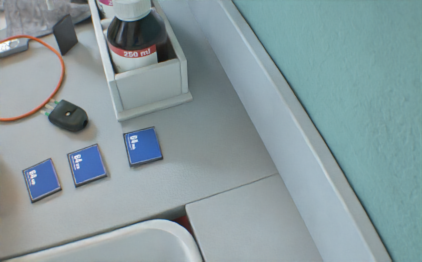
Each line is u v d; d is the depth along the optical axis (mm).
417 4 165
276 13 322
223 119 423
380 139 230
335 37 247
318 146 296
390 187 231
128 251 377
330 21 247
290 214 357
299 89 325
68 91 447
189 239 343
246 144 404
